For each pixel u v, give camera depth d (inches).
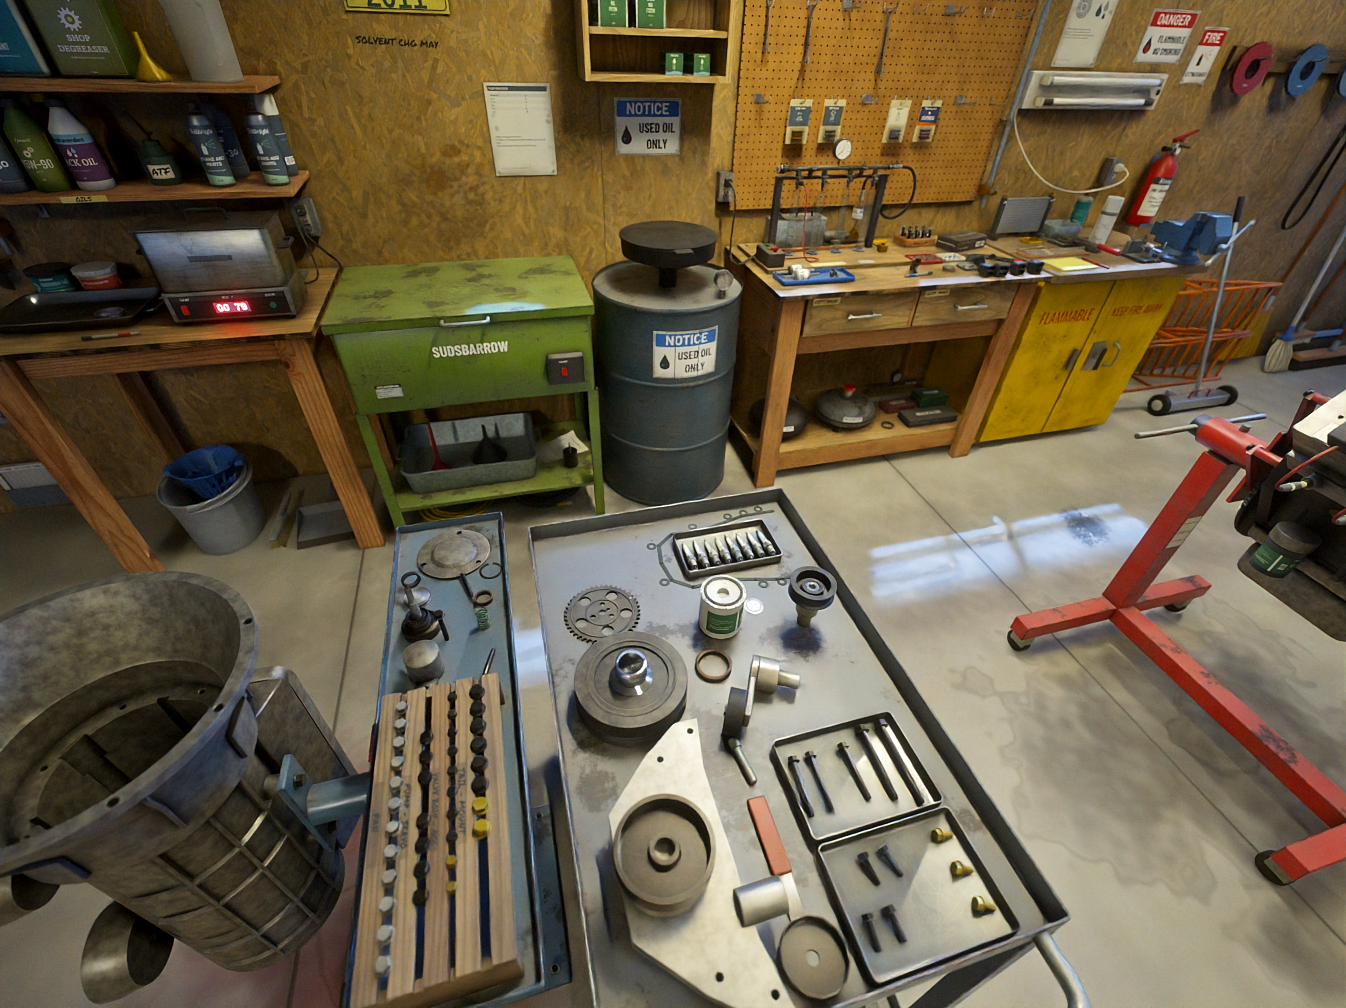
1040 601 89.14
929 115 95.62
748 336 113.85
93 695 34.07
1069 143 107.58
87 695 33.82
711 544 48.93
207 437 97.75
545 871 58.63
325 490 103.68
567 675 38.97
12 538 92.19
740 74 86.07
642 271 94.92
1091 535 101.18
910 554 96.09
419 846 26.70
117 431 93.41
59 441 71.37
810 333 90.76
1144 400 138.94
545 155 86.20
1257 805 66.54
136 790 24.88
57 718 32.93
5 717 30.96
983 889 30.05
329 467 82.87
